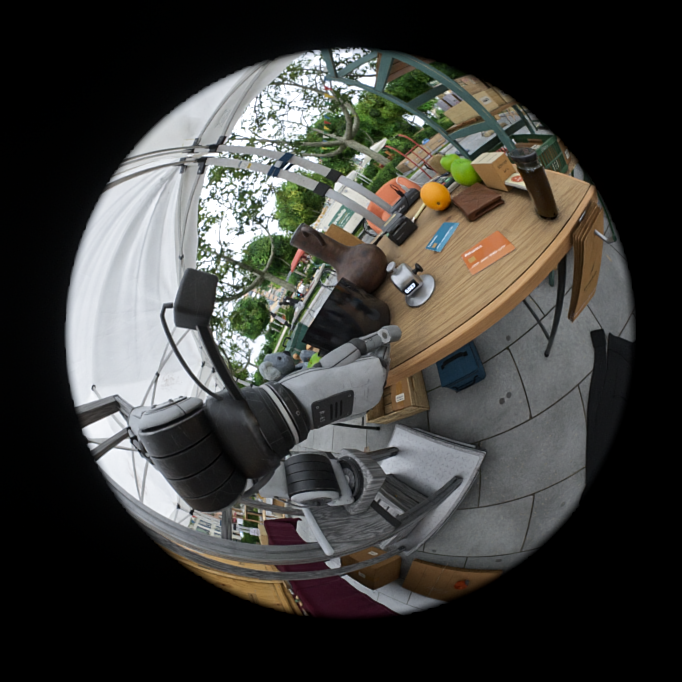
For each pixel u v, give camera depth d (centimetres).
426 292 23.4
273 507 35.5
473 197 15.6
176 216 36.1
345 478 29.3
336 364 14.0
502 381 50.7
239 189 289.3
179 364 130.9
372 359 15.5
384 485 50.7
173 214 32.7
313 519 17.3
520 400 37.4
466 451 40.2
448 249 22.1
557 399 17.8
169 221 33.2
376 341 17.2
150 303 52.8
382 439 101.8
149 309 53.9
